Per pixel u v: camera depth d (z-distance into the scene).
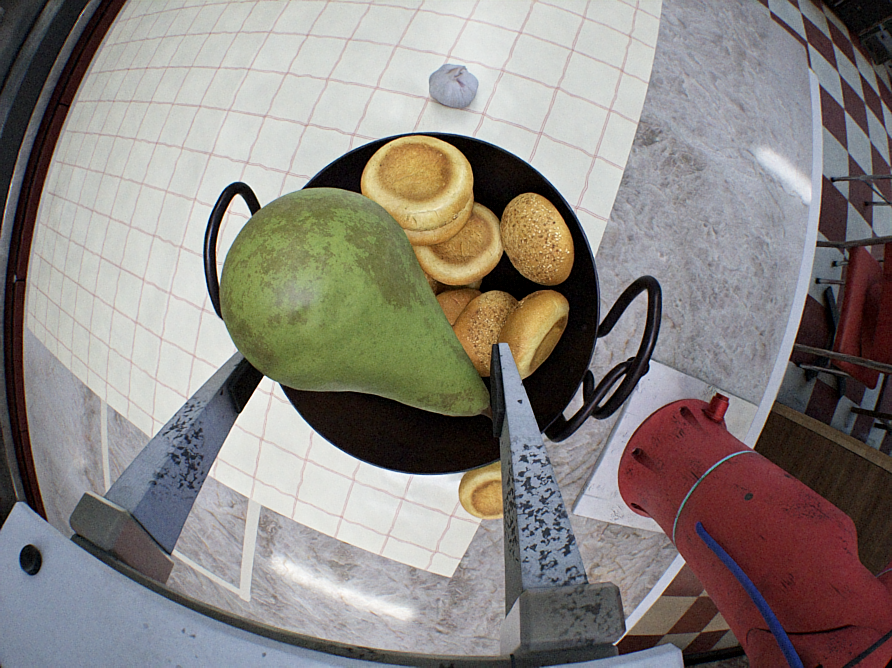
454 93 0.338
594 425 0.403
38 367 0.472
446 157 0.239
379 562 0.444
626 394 0.213
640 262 0.379
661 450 0.344
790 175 0.344
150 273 0.422
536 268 0.275
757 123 0.340
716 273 0.372
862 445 0.466
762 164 0.348
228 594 0.482
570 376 0.286
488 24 0.357
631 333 0.388
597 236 0.379
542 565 0.059
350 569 0.449
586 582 0.055
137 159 0.405
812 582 0.104
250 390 0.116
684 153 0.359
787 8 0.883
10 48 0.239
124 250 0.422
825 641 0.062
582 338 0.285
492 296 0.316
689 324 0.382
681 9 0.327
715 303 0.376
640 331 0.387
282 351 0.090
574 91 0.361
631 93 0.355
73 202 0.423
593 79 0.357
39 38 0.269
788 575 0.126
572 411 0.403
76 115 0.405
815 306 1.102
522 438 0.089
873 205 0.928
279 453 0.433
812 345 1.122
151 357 0.433
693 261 0.373
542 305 0.259
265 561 0.461
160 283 0.421
